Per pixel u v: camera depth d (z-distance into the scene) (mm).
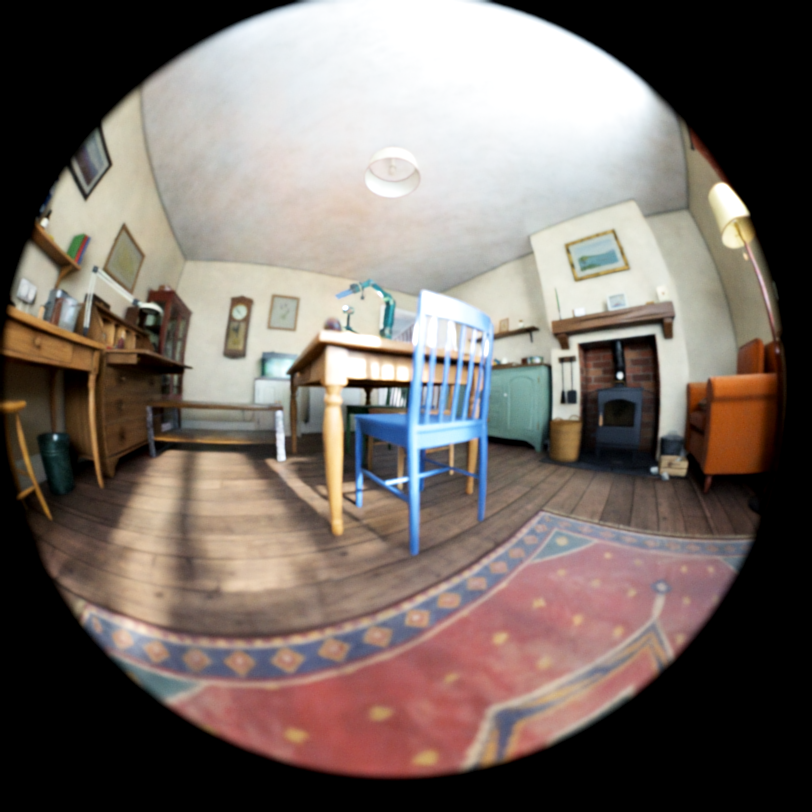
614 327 1274
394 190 1290
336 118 758
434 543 691
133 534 301
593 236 1284
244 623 237
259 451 1797
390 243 2452
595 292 1415
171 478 841
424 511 953
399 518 890
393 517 901
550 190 1198
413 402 674
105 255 470
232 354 2377
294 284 2920
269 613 299
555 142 676
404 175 1383
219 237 1820
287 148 949
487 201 1582
